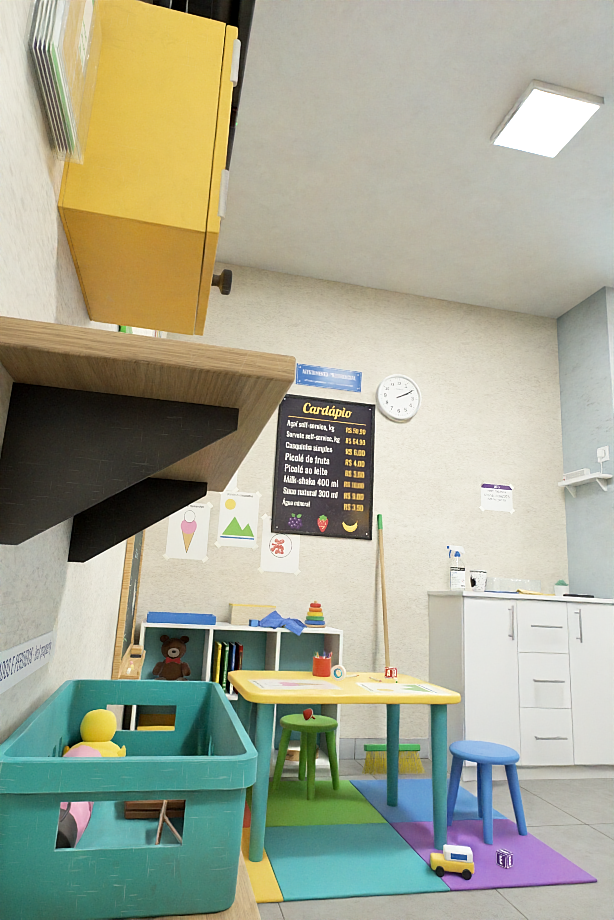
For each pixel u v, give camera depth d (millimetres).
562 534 3605
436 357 3656
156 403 460
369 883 1728
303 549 3221
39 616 620
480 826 2208
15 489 424
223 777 448
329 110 2326
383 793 2519
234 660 2785
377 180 2705
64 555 734
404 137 2443
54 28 399
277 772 2499
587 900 1715
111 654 1643
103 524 779
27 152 419
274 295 3490
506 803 2504
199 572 3072
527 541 3542
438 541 3411
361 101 2276
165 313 716
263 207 2939
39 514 424
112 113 550
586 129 2353
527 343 3831
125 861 430
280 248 3284
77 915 417
